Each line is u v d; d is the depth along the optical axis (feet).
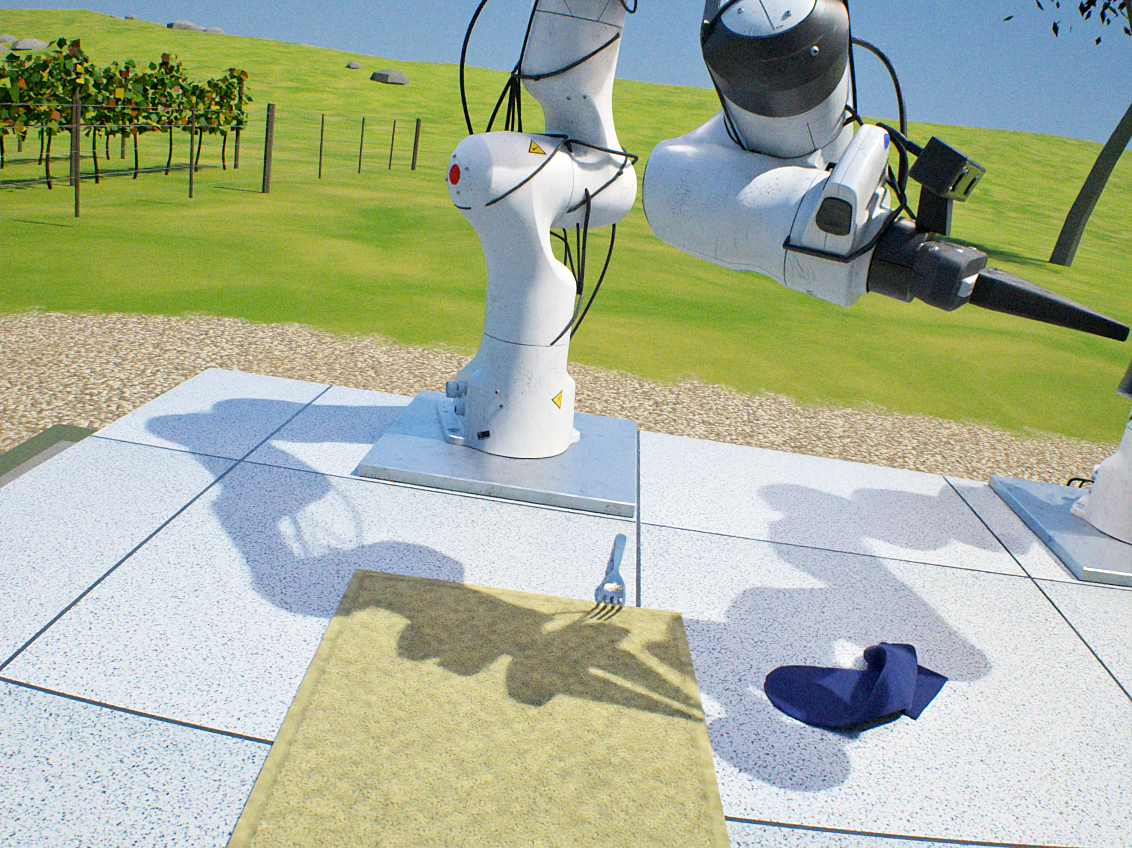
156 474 3.178
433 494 3.357
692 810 1.880
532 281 3.485
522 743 2.032
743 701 2.323
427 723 2.054
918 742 2.220
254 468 3.358
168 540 2.725
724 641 2.608
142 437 3.494
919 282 1.814
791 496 3.826
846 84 1.994
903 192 1.948
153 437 3.510
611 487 3.502
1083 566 3.322
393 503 3.232
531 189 3.300
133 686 2.018
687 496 3.673
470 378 3.715
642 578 2.929
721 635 2.640
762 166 2.046
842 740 2.200
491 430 3.675
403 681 2.198
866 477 4.197
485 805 1.819
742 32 1.842
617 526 3.300
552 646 2.447
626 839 1.774
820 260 1.964
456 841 1.708
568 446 3.893
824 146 2.100
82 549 2.583
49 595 2.316
